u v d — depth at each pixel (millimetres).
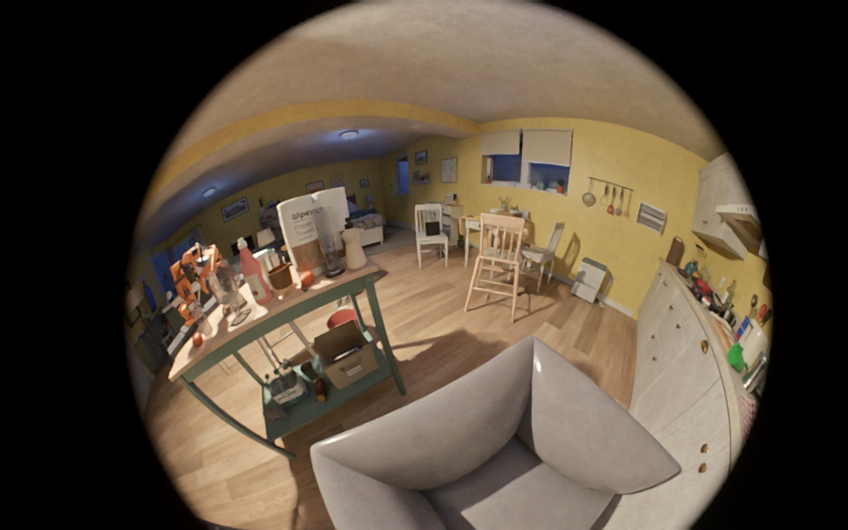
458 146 2571
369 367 956
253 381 1016
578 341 1472
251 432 435
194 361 201
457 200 3202
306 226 448
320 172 3613
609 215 1521
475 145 2347
